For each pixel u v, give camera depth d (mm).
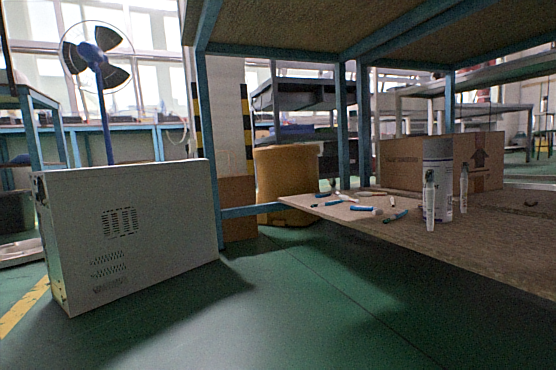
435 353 496
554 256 449
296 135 1954
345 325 591
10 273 1021
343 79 1250
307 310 656
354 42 1110
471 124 6478
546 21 1028
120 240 764
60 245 664
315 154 1428
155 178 833
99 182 721
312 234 1248
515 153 6483
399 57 1338
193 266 943
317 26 944
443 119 2700
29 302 788
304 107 2320
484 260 450
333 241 1135
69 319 686
